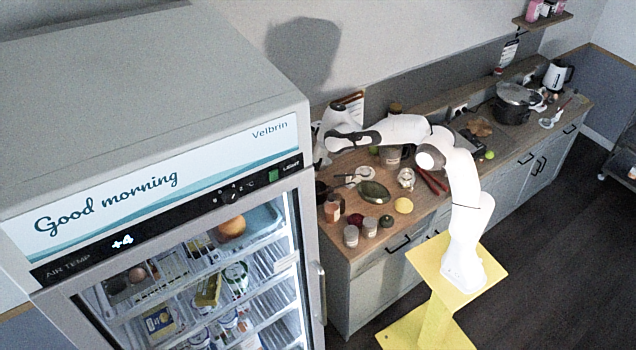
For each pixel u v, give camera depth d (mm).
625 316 2784
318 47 1749
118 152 747
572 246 3172
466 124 2627
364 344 2410
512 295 2787
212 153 840
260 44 1552
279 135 939
